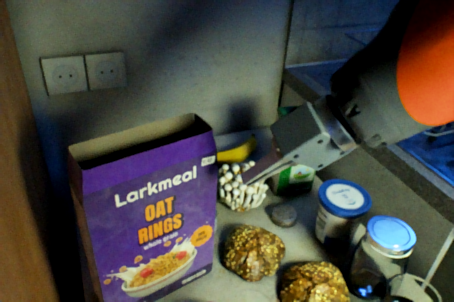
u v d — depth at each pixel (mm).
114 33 820
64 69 810
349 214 661
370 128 377
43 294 523
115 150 514
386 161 740
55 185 962
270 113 1110
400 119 364
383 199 766
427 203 666
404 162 699
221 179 781
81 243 714
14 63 663
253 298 640
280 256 703
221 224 776
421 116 359
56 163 930
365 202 689
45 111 852
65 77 820
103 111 906
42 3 737
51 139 892
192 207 561
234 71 987
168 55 894
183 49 901
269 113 1109
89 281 648
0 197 382
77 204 483
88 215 459
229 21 908
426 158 706
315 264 659
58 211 1007
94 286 586
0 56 533
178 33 875
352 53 1096
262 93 1060
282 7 942
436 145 753
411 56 341
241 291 650
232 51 954
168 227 552
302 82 963
